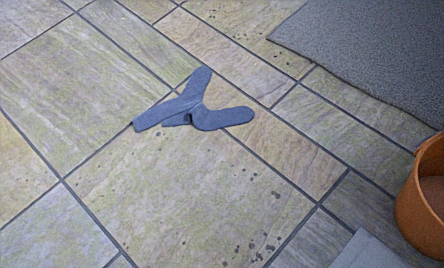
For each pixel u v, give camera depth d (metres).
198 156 1.053
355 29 1.256
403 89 1.106
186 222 0.952
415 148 1.012
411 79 1.126
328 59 1.191
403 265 0.850
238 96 1.156
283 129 1.078
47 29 1.395
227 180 1.005
